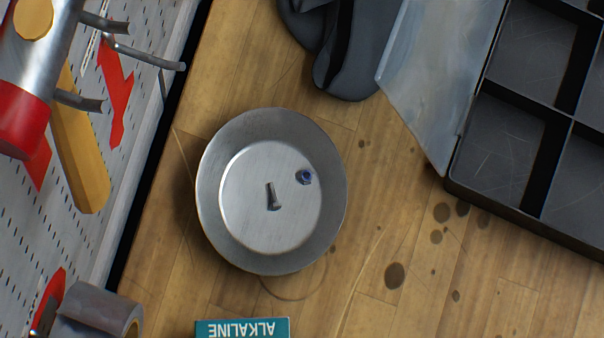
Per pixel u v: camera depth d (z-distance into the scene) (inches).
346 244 60.43
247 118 60.28
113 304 44.80
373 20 61.84
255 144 60.91
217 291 59.73
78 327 43.99
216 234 59.15
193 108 61.75
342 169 59.73
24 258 40.45
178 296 59.61
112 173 50.32
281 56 62.49
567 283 60.28
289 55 62.51
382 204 60.93
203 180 59.61
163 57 53.92
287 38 62.71
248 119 60.32
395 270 60.19
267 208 60.22
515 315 59.86
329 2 62.38
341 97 61.60
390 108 62.04
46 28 27.68
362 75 61.47
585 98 62.28
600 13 63.33
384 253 60.39
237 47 62.52
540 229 59.95
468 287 60.12
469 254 60.49
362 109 61.99
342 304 59.76
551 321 59.84
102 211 50.44
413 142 61.69
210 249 60.18
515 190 61.12
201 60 62.32
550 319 59.86
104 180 38.41
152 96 59.05
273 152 60.86
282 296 59.77
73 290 44.89
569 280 60.32
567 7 62.10
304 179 60.27
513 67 62.54
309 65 62.42
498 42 62.80
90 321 44.06
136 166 59.99
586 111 62.13
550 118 61.46
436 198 61.08
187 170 61.03
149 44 50.37
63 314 43.85
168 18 52.61
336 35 62.26
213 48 62.48
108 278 60.85
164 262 59.96
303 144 60.73
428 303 59.89
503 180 61.21
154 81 53.47
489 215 60.96
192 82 62.05
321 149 60.32
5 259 38.24
